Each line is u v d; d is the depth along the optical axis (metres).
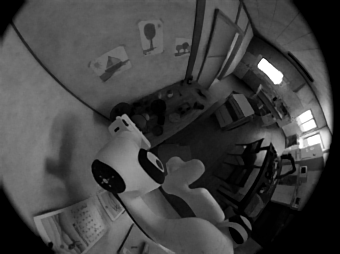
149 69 0.686
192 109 0.818
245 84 2.177
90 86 0.466
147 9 0.213
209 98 0.897
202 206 0.111
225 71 1.859
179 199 0.802
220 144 1.244
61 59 0.163
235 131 1.306
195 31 0.467
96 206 0.111
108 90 0.613
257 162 0.686
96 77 0.450
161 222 0.058
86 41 0.211
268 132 0.909
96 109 0.676
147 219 0.062
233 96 0.834
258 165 0.625
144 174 0.109
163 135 0.719
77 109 0.410
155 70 0.732
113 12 0.154
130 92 0.795
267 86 1.041
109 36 0.279
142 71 0.665
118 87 0.657
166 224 0.051
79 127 0.371
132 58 0.508
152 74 0.757
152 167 0.125
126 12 0.189
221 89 2.045
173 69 0.842
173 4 0.203
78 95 0.434
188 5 0.210
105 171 0.067
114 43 0.338
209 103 0.852
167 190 0.221
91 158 0.342
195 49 0.687
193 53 0.733
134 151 0.136
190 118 0.782
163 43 0.510
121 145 0.121
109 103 0.735
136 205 0.093
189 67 0.928
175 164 0.399
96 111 0.685
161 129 0.741
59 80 0.232
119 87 0.664
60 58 0.153
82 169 0.224
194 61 0.866
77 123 0.365
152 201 0.524
